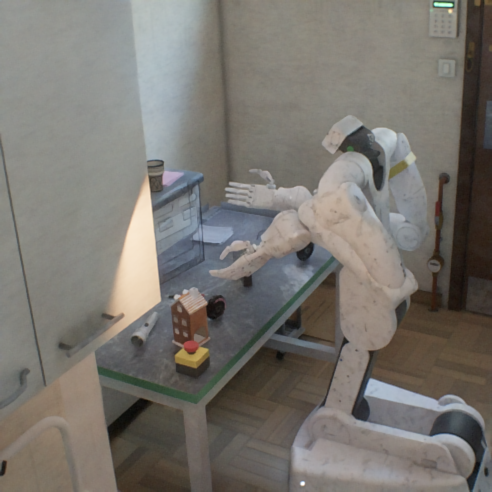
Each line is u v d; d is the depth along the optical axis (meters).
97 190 1.240
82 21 1.137
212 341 2.215
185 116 3.687
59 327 1.216
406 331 3.619
